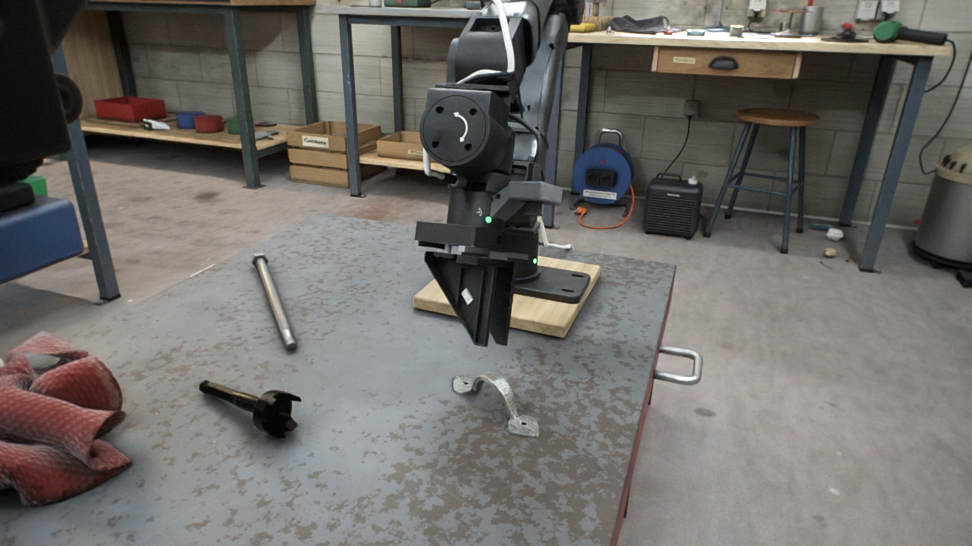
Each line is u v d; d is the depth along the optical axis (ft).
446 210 9.468
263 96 12.025
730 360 5.642
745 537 3.780
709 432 4.693
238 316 2.414
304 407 1.889
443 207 9.601
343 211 9.337
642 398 1.963
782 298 6.847
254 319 2.394
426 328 2.352
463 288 1.933
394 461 1.677
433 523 1.482
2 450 1.491
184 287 2.643
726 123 9.348
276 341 2.245
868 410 4.987
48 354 1.924
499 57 1.852
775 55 7.068
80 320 6.116
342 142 10.138
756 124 8.492
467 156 1.666
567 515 1.512
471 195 1.897
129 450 1.700
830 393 5.194
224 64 12.072
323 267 2.862
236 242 8.098
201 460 1.668
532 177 1.823
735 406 5.001
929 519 3.944
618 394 1.980
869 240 7.417
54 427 1.585
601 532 1.466
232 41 9.483
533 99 2.426
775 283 7.210
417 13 8.427
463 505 1.536
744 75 7.248
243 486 1.583
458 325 2.378
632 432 1.807
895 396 5.172
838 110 8.788
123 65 12.651
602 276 2.824
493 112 1.696
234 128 11.039
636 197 10.218
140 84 12.967
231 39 9.477
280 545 1.416
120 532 1.443
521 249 1.972
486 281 1.881
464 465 1.667
